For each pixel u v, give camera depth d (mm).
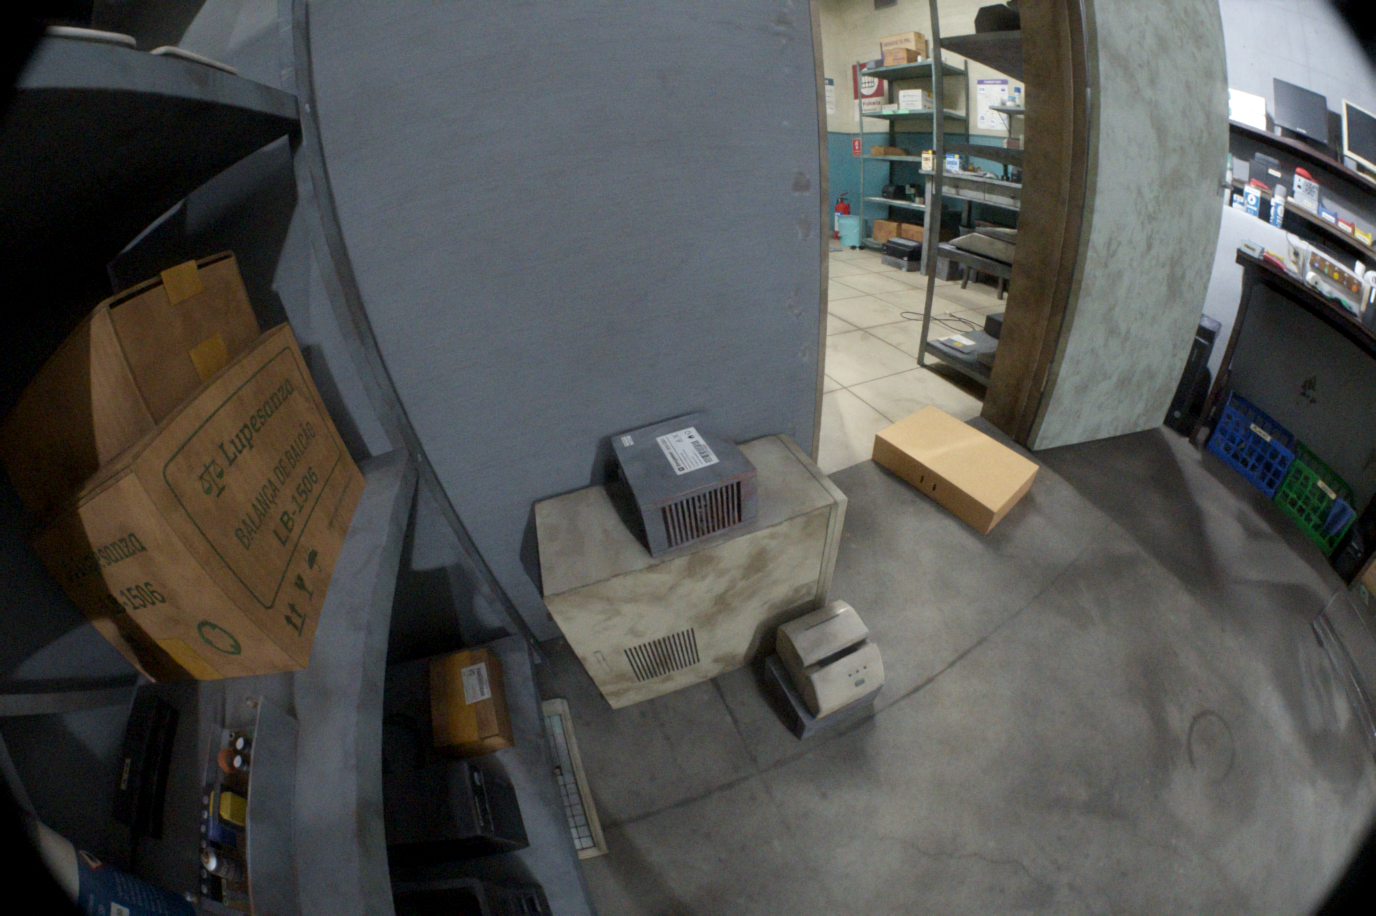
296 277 344
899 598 824
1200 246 700
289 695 194
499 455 575
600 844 480
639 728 661
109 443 105
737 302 585
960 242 1306
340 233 347
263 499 224
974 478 968
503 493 608
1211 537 703
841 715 617
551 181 417
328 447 338
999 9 673
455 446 541
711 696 705
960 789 487
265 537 217
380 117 298
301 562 254
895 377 1588
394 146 324
